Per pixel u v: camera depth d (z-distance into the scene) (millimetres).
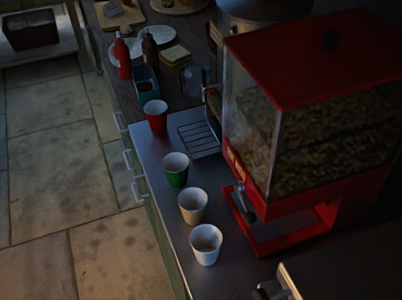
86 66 3271
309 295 700
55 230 2151
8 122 2805
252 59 723
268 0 968
